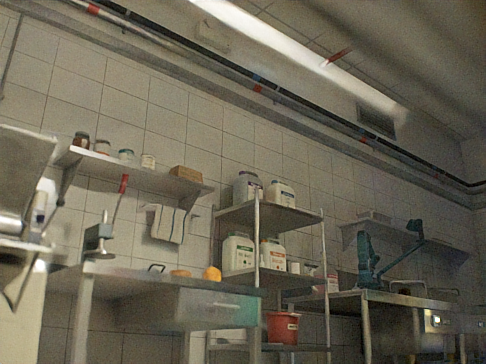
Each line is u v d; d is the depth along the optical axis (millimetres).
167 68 3044
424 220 4799
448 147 5723
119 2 3004
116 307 2419
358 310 3470
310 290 3365
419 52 435
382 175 4509
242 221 3044
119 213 2582
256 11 3848
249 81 3511
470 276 5158
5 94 2348
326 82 528
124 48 2863
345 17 394
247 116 3493
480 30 464
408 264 4361
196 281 1963
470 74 505
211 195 3046
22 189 1789
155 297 2050
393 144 4706
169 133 2966
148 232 2666
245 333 2910
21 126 2360
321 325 3371
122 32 2939
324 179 3891
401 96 5023
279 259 2988
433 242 4216
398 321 3172
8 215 1812
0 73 2358
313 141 3942
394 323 3191
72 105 2581
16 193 1787
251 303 2138
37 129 2412
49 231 2306
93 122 2637
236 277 2718
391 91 4936
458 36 476
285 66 3985
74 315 2268
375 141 4606
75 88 2623
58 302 2236
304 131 3816
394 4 420
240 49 3660
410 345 3056
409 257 4265
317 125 4046
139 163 2757
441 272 4734
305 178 3732
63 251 2323
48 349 2141
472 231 5512
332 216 3818
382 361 3711
